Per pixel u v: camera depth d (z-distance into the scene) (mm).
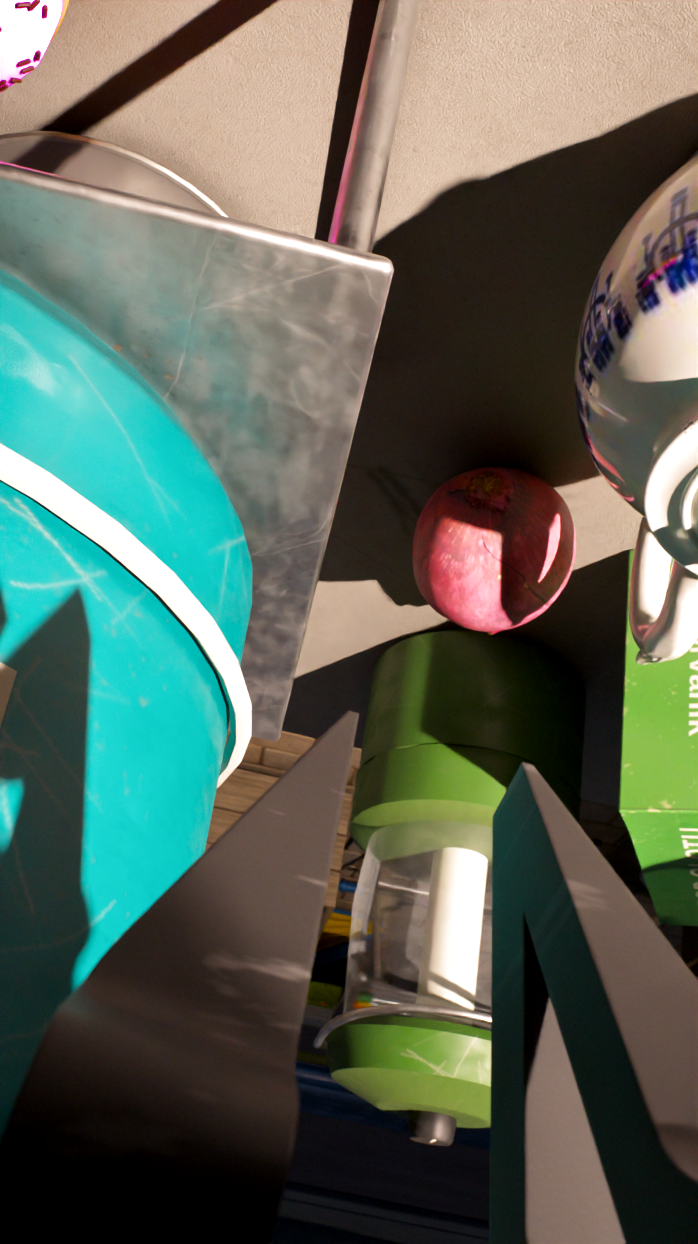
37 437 233
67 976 215
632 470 355
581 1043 115
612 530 543
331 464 287
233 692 284
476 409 488
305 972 101
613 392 339
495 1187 127
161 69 373
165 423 264
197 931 101
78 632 230
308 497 301
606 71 347
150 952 97
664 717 505
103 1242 73
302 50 359
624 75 347
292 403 270
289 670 387
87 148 394
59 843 218
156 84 378
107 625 238
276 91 373
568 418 483
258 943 102
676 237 310
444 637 640
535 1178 121
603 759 756
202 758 275
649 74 346
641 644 424
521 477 487
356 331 246
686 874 542
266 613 357
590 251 406
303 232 421
